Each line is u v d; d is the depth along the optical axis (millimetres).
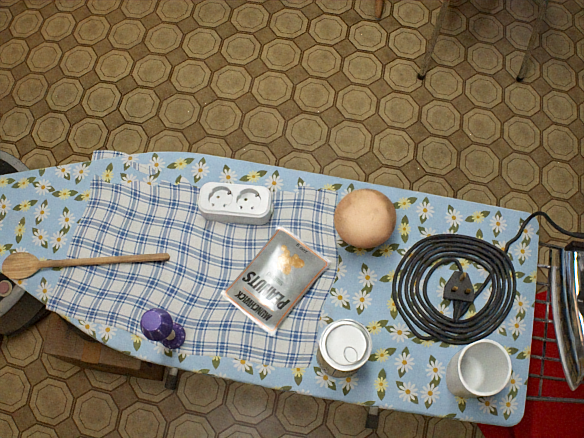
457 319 932
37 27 2249
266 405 1744
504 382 810
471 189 1995
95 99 2121
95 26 2244
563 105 2120
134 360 1496
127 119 2090
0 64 2187
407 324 947
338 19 2248
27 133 2073
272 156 2036
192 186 1038
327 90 2131
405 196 1032
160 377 1730
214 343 940
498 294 961
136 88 2136
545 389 1744
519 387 913
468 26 2244
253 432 1714
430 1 2287
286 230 995
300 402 1747
